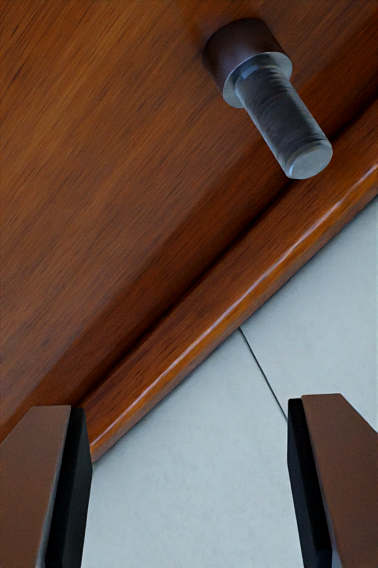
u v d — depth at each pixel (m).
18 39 0.306
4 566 0.096
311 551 0.105
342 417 0.123
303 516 0.113
